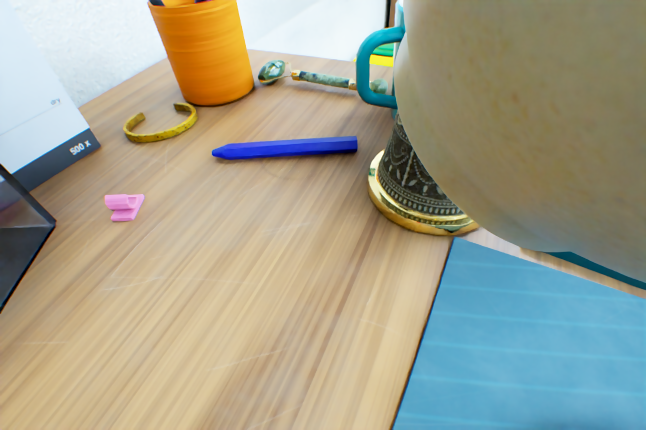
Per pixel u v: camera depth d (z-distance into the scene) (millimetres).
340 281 183
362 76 246
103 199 238
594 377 139
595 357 145
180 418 138
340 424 135
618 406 130
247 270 190
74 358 157
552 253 187
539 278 176
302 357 155
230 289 182
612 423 126
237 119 308
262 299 177
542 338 153
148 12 419
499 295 170
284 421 136
